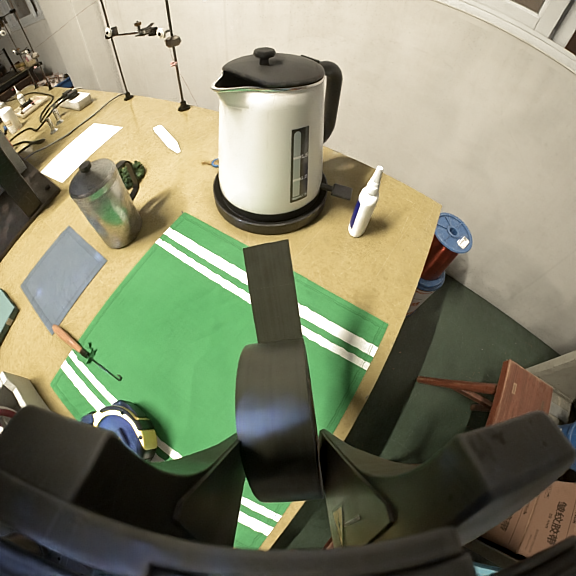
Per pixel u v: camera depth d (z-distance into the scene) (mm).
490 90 554
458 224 801
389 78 726
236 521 84
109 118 567
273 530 230
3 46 1436
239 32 799
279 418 103
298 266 385
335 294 369
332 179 467
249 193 351
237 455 94
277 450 98
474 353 1124
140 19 849
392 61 667
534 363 1100
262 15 700
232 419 290
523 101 508
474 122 675
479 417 983
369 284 379
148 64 1117
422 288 943
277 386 112
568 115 435
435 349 1129
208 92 1155
